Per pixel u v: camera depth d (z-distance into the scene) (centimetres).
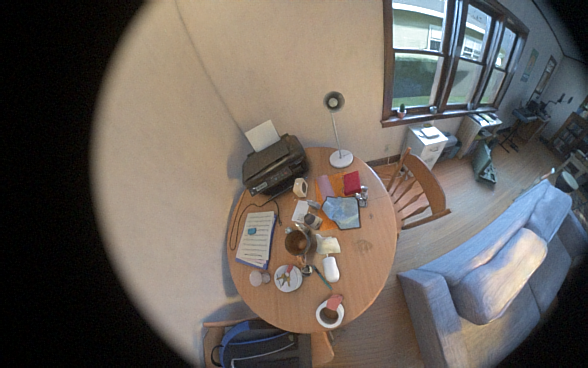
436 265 59.0
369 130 128.5
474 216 100.9
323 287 39.0
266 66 67.1
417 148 122.1
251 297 33.3
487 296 20.0
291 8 44.1
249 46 53.6
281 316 29.1
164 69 22.5
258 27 46.9
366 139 136.8
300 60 70.6
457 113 122.3
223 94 69.5
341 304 33.7
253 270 42.9
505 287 18.5
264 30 49.6
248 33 47.4
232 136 84.0
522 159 128.1
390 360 31.3
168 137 31.1
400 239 106.0
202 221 43.6
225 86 66.0
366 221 58.1
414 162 70.3
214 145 64.2
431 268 58.0
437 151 120.4
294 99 90.7
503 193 105.1
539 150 127.1
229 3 28.8
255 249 49.3
